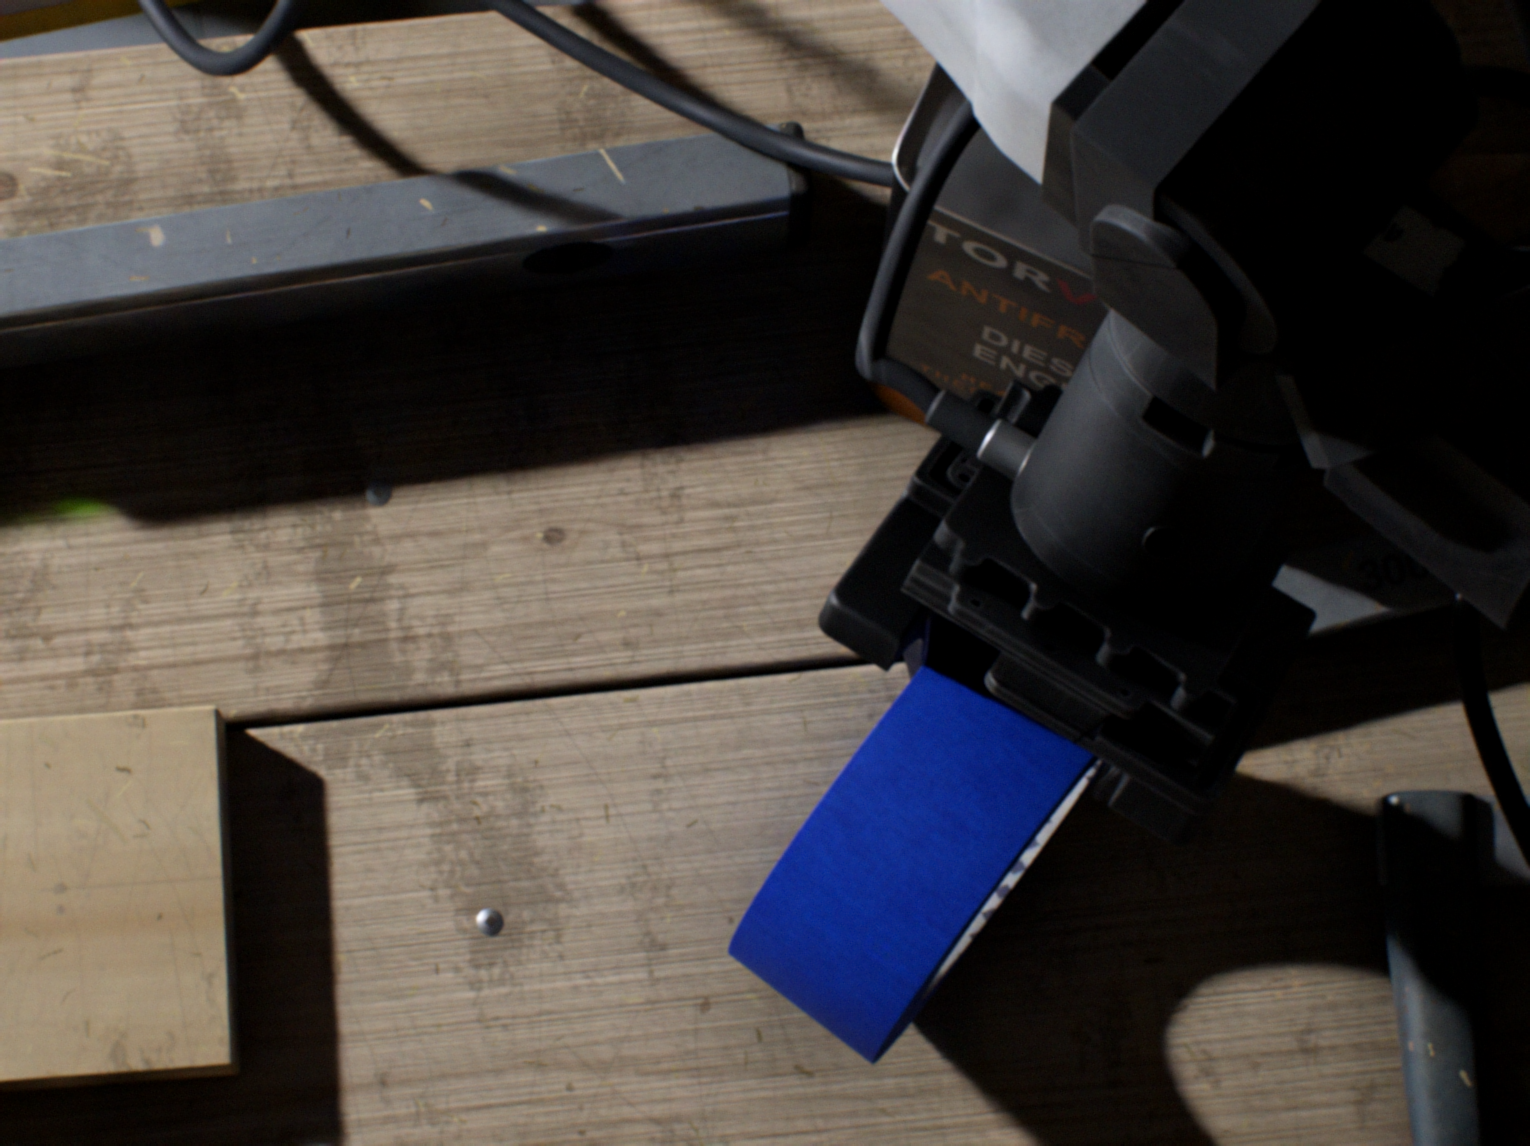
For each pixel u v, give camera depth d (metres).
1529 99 0.938
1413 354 0.908
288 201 1.182
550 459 1.217
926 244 1.067
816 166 1.162
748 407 1.222
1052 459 0.996
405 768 1.196
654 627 1.207
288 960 1.183
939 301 1.106
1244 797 1.198
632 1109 1.175
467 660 1.204
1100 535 0.989
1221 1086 1.179
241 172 1.236
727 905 1.188
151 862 1.171
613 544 1.212
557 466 1.217
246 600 1.207
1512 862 1.176
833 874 1.076
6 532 1.210
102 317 1.189
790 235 1.219
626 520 1.214
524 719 1.200
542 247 1.193
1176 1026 1.183
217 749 1.179
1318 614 1.191
